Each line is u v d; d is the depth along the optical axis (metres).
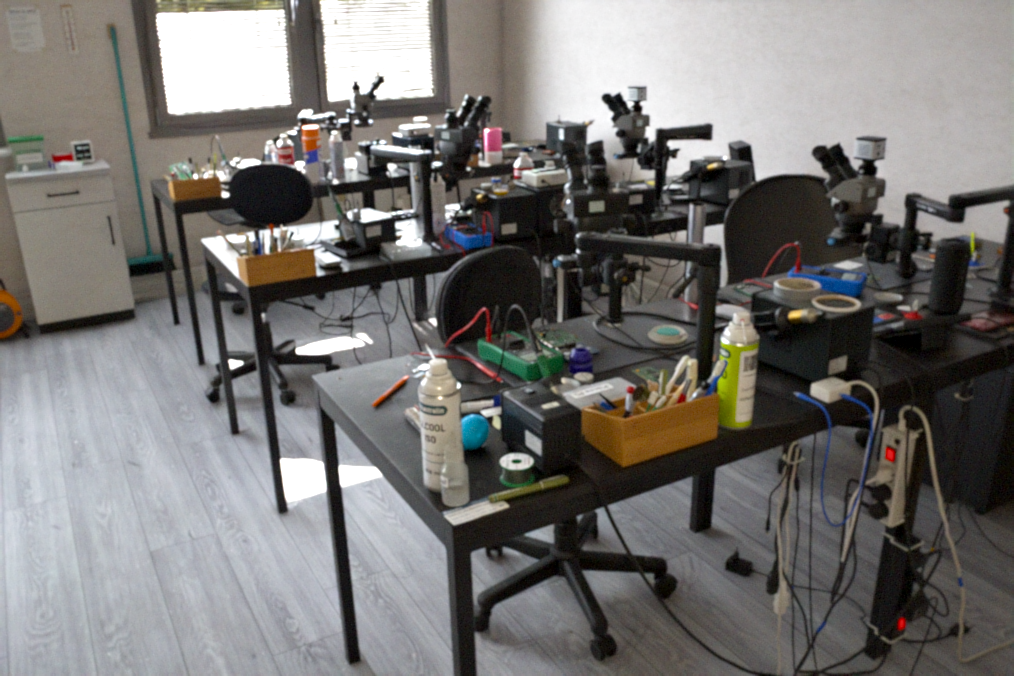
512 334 1.893
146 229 4.640
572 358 1.769
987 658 2.010
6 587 2.348
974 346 1.884
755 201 3.057
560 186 2.867
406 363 1.862
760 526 2.565
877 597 1.970
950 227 3.008
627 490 1.427
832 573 2.340
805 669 1.999
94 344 4.145
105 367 3.862
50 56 4.235
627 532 2.553
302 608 2.251
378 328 4.271
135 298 4.750
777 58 3.536
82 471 2.962
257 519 2.659
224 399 3.509
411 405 1.661
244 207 3.608
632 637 2.121
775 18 3.502
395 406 1.658
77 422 3.331
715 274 1.605
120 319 4.468
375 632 2.158
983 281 2.329
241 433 3.217
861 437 2.984
